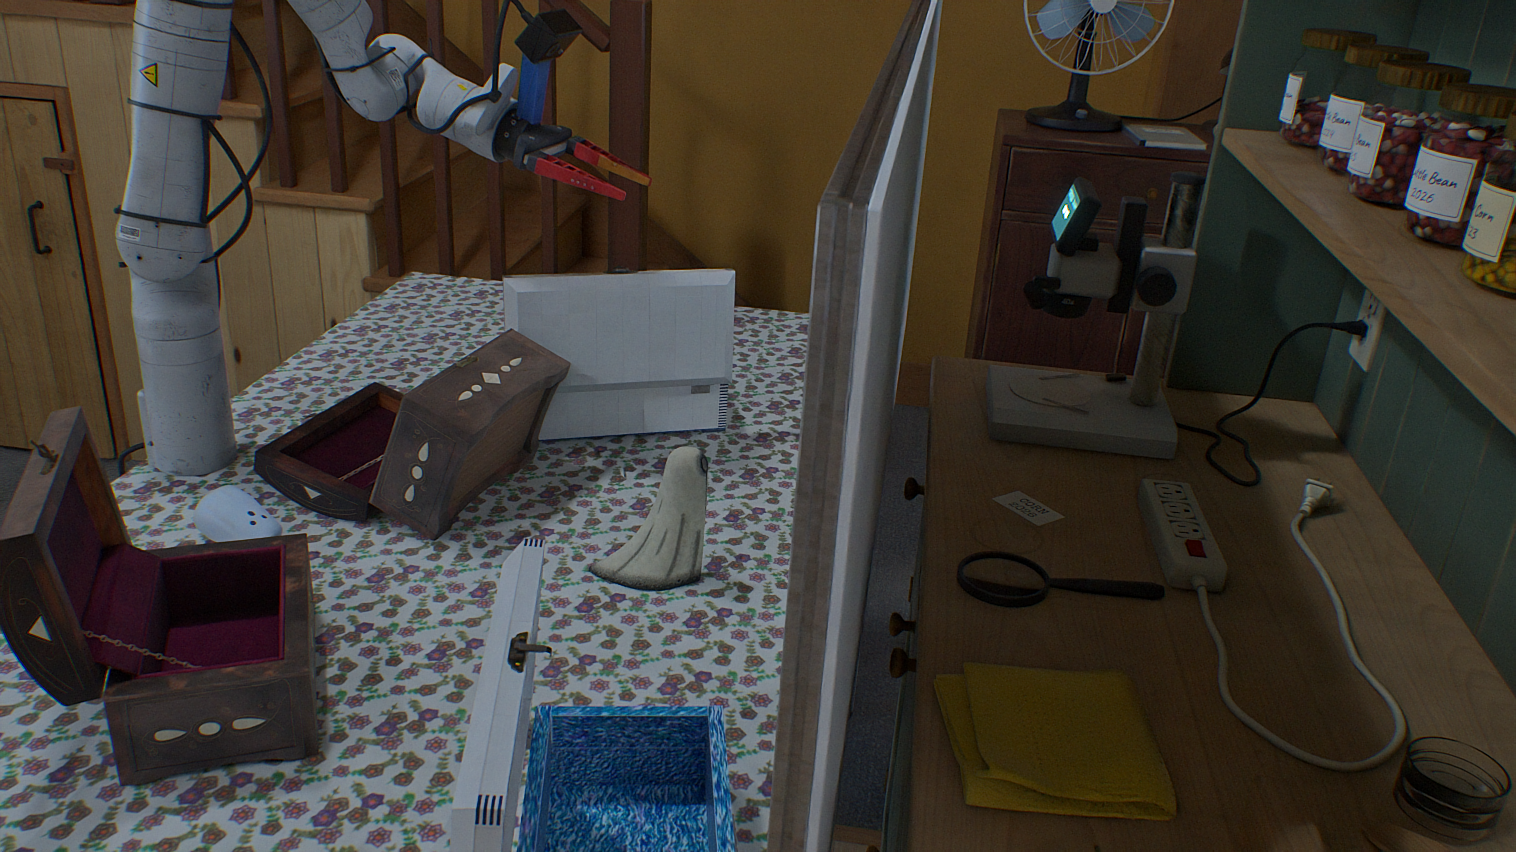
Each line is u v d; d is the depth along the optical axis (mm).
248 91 2892
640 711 988
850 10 3392
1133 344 2536
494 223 2802
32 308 3034
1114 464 1397
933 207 3576
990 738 901
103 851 919
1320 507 1314
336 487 1372
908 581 2868
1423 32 1371
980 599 1114
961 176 3528
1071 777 869
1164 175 2391
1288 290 1545
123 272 2989
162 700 960
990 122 3455
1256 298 1555
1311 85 1445
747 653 1194
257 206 2864
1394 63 1111
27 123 2835
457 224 3334
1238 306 1562
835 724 672
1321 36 1330
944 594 1123
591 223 3735
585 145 1474
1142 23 2404
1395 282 913
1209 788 900
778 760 602
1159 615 1111
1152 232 2440
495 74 1344
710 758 945
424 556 1325
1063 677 977
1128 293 1409
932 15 1174
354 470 1380
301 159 3011
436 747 1045
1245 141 1404
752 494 1497
